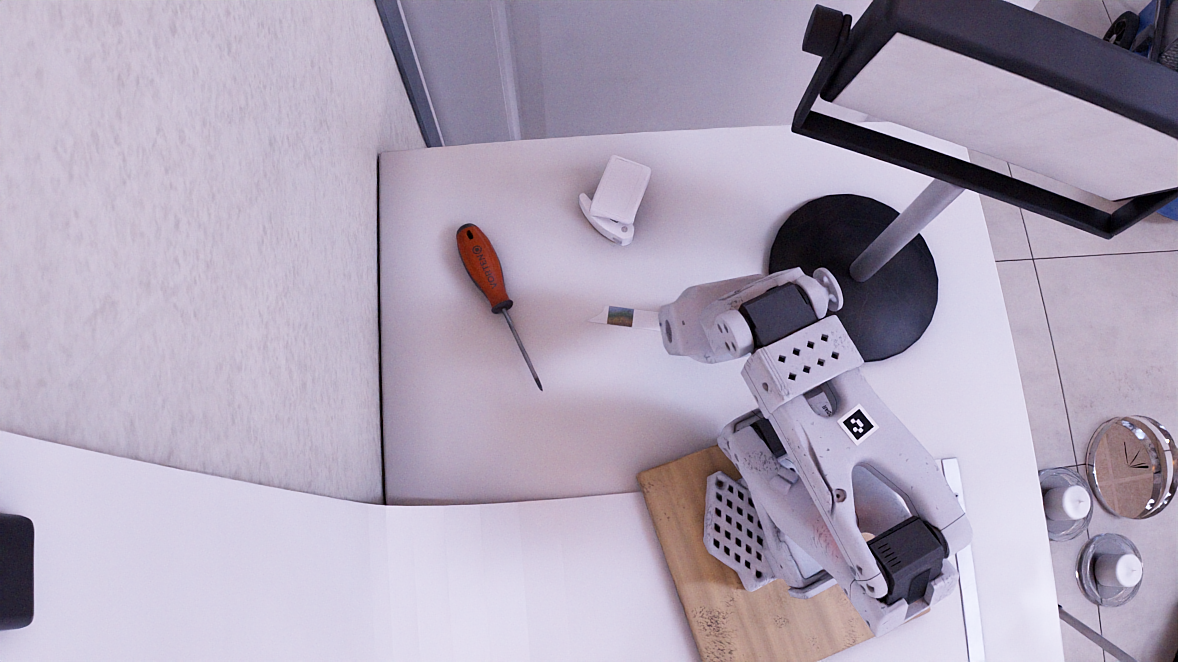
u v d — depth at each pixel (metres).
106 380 0.223
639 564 0.560
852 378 0.374
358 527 0.430
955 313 0.617
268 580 0.291
